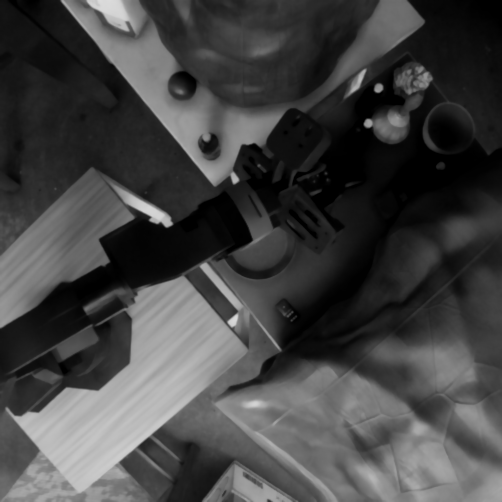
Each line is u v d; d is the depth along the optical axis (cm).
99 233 78.4
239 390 68.8
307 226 47.4
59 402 78.9
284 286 81.8
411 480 58.1
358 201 81.5
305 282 81.7
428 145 77.1
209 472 156.4
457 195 62.1
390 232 67.9
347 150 78.0
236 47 60.9
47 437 79.0
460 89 153.9
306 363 63.3
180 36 66.0
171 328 78.6
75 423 79.0
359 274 81.7
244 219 39.2
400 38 84.0
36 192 155.3
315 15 59.4
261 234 40.1
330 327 67.8
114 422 78.9
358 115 81.2
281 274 81.7
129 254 37.4
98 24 84.3
